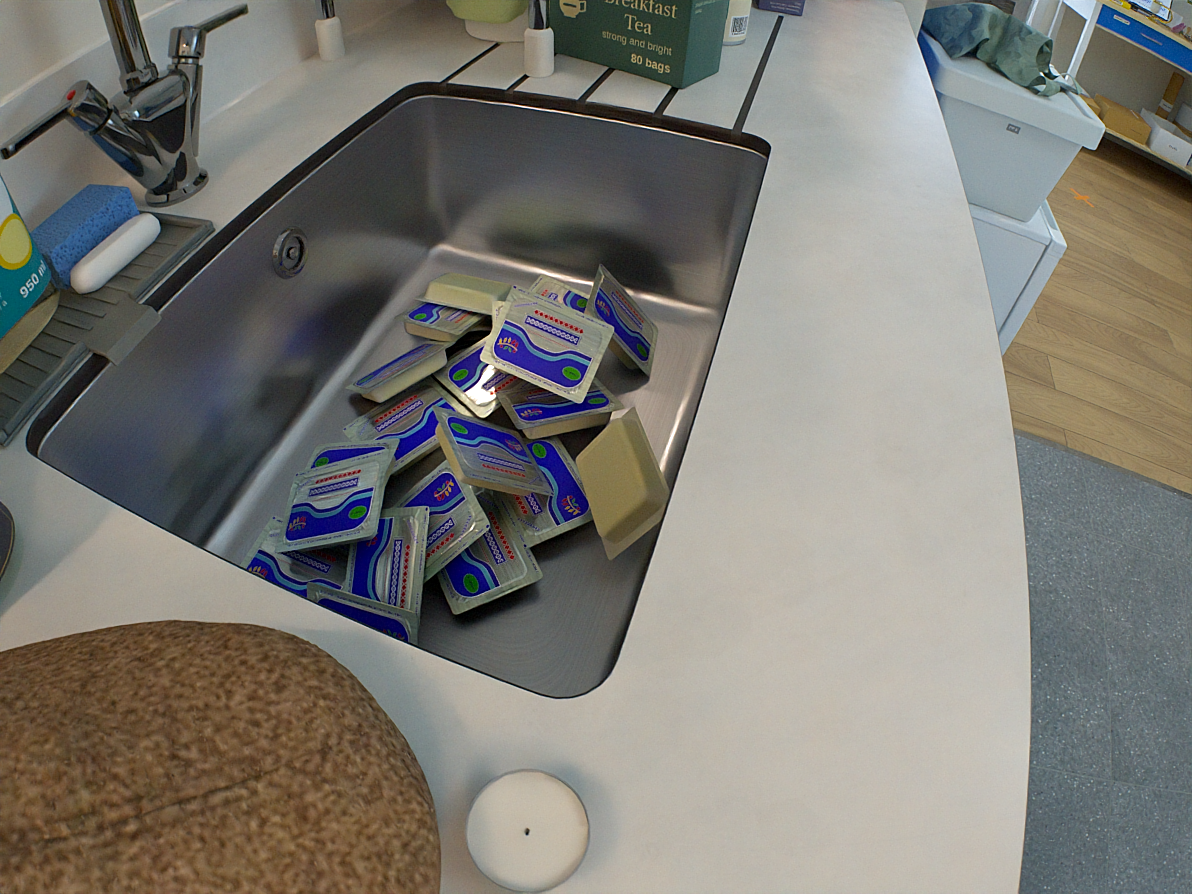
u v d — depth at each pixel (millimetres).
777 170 444
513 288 515
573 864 171
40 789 109
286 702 165
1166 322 1901
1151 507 1364
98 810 115
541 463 499
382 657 219
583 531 482
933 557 250
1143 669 1091
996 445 289
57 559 232
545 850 174
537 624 436
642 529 431
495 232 647
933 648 225
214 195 412
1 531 215
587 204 587
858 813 189
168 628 179
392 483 503
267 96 528
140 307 328
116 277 348
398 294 632
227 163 443
